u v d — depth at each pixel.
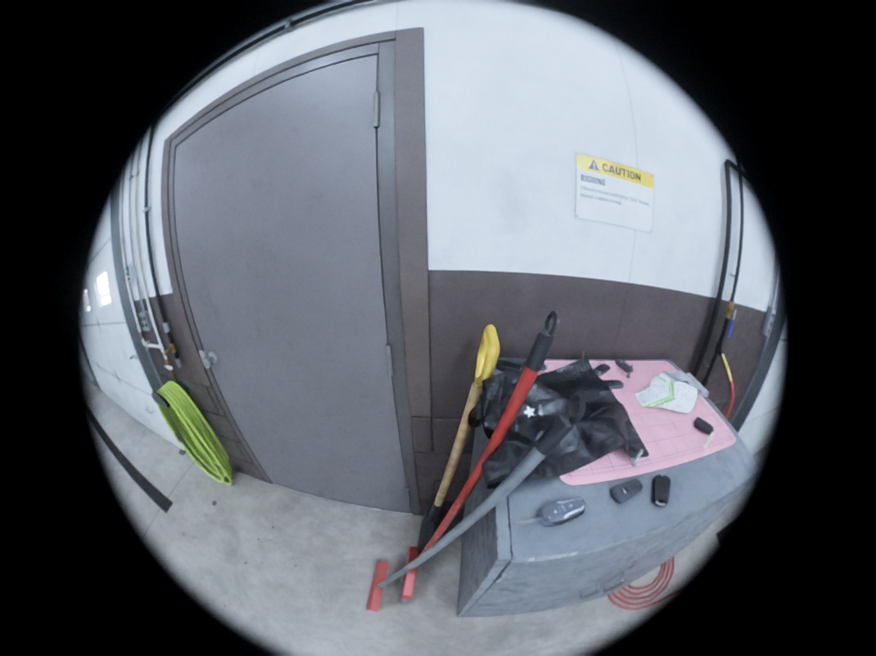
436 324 0.786
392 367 0.856
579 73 0.395
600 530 0.293
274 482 1.393
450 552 1.091
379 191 0.631
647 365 0.717
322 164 0.604
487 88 0.472
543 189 0.585
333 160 0.598
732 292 0.544
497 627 0.672
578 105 0.452
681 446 0.395
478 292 0.731
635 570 0.416
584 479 0.390
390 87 0.489
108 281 0.807
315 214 0.672
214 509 1.102
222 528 0.999
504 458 0.406
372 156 0.590
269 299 0.807
